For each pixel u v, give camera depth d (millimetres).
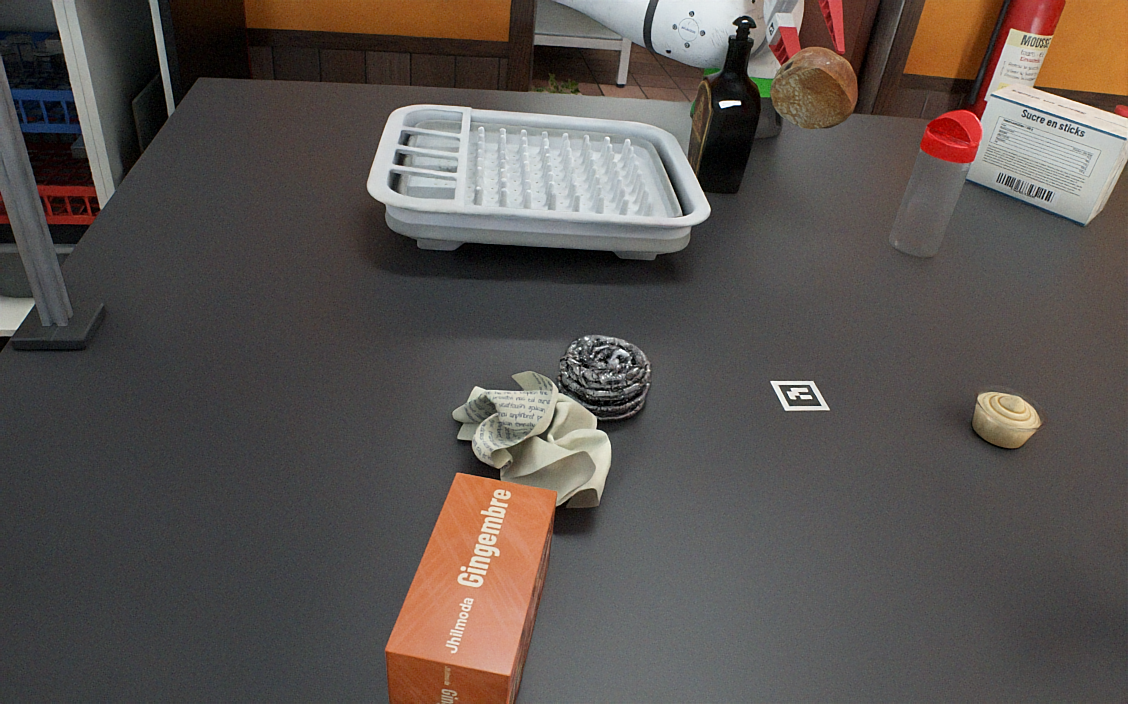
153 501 560
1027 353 858
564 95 1380
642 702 479
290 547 542
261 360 702
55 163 2024
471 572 450
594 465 567
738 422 707
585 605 532
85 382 652
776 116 1334
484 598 437
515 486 509
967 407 763
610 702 476
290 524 558
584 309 828
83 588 495
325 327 753
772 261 962
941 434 724
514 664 418
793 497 637
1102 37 2322
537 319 804
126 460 588
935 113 2387
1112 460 720
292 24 1965
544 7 4082
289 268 830
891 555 597
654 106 1386
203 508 560
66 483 563
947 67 2307
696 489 633
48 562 507
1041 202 1202
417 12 1998
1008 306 940
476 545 467
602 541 579
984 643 539
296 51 2003
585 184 984
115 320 725
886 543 607
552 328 794
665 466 651
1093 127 1117
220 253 840
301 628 493
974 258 1037
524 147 982
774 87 944
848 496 645
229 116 1150
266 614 498
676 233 877
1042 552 616
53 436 598
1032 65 2158
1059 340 889
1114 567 610
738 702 485
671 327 819
